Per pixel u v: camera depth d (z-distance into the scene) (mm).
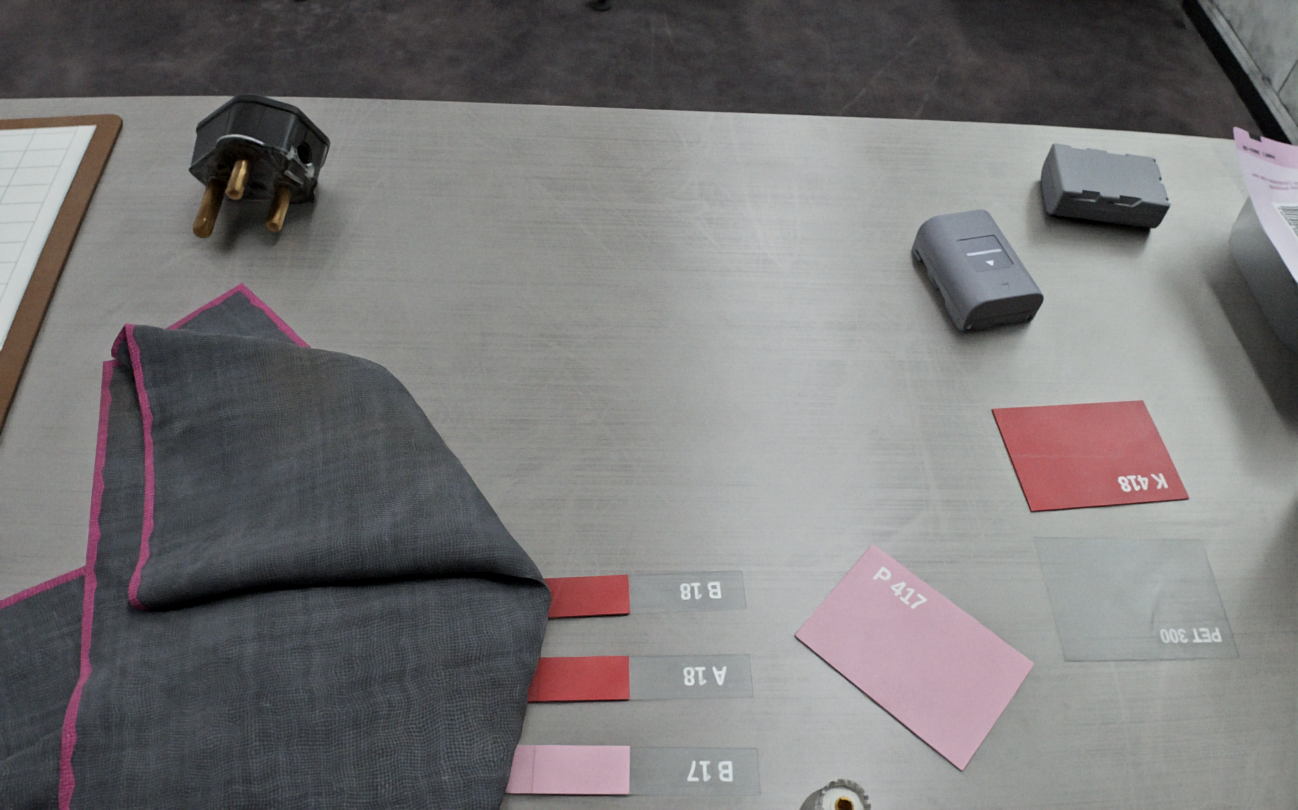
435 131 498
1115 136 536
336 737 298
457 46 2060
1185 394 425
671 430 394
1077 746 326
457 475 357
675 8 2203
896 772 318
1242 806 316
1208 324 452
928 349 430
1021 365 428
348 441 363
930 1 2300
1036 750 325
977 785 317
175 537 343
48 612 328
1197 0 2342
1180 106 2122
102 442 371
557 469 379
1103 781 319
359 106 506
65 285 420
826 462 390
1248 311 460
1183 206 503
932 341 433
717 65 2081
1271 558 376
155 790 285
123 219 446
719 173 493
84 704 299
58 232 435
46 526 349
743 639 342
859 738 324
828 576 359
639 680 331
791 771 316
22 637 321
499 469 378
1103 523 381
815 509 376
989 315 431
